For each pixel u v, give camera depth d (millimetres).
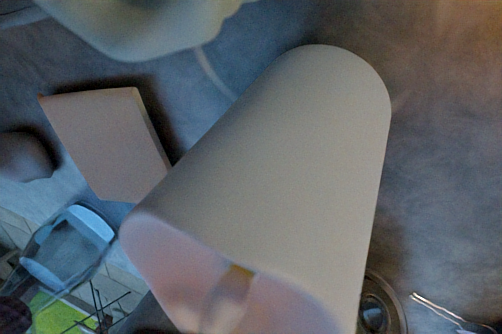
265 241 71
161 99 217
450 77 150
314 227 81
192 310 121
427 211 204
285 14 157
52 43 217
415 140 177
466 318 260
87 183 318
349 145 110
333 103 120
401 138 179
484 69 142
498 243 201
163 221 75
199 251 111
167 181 92
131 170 256
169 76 203
